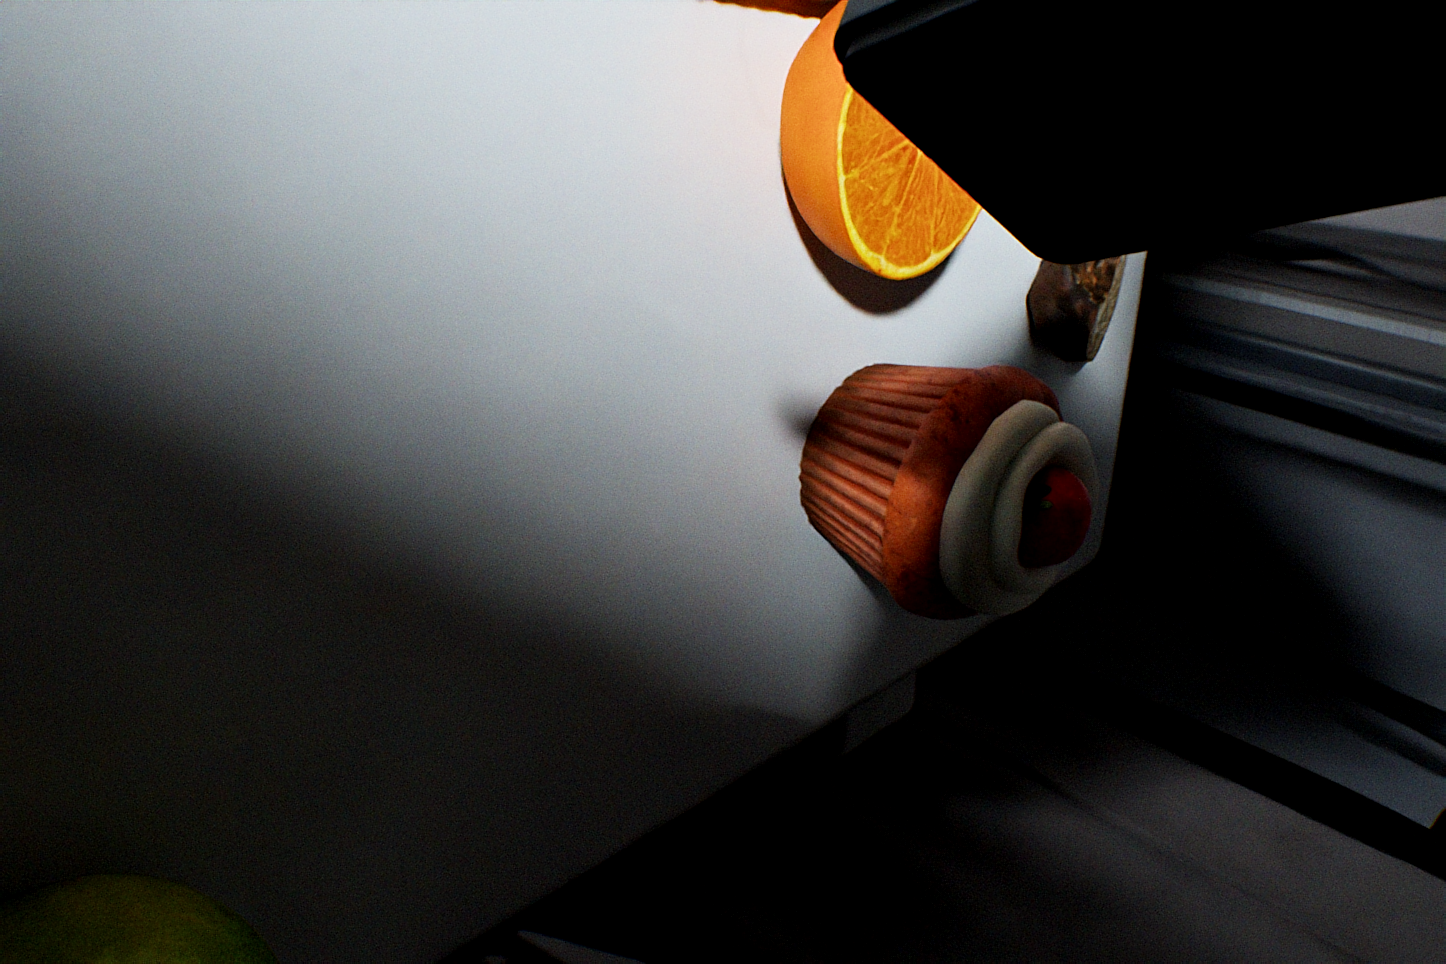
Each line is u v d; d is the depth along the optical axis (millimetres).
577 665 301
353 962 278
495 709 285
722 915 438
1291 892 443
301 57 205
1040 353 414
